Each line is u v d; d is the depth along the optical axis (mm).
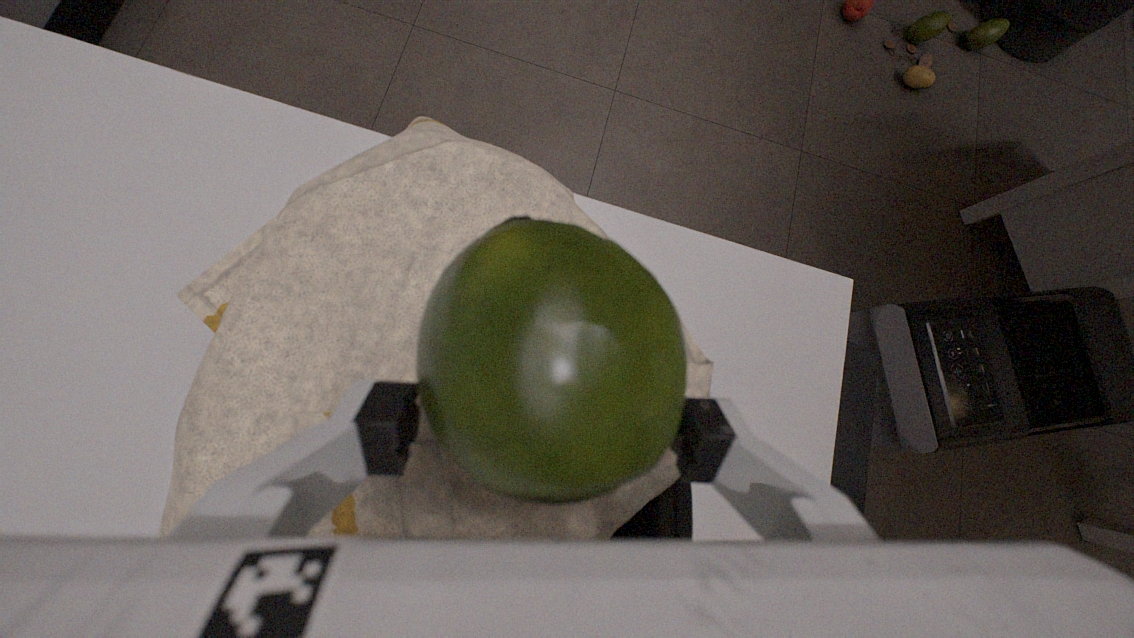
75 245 241
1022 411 619
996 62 1343
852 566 60
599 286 81
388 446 89
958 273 1173
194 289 243
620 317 79
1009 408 617
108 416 228
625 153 1102
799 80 1223
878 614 55
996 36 1273
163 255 246
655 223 293
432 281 180
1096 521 1061
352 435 84
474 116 1064
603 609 51
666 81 1161
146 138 257
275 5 1047
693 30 1205
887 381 655
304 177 266
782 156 1167
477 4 1125
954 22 1350
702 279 290
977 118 1288
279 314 175
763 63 1217
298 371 172
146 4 1003
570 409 73
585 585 53
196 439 164
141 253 245
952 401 604
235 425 165
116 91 260
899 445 654
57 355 230
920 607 56
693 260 291
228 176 260
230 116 267
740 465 94
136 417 229
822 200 1157
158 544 52
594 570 55
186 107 264
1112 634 56
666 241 291
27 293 233
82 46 262
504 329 75
